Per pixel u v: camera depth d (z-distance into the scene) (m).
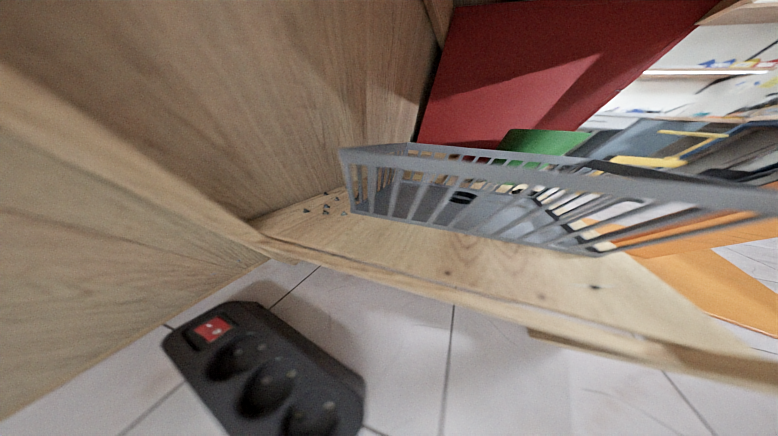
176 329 0.195
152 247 0.176
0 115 0.071
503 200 0.397
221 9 0.134
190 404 0.170
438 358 0.220
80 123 0.085
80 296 0.149
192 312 0.250
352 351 0.220
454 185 0.173
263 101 0.191
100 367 0.190
